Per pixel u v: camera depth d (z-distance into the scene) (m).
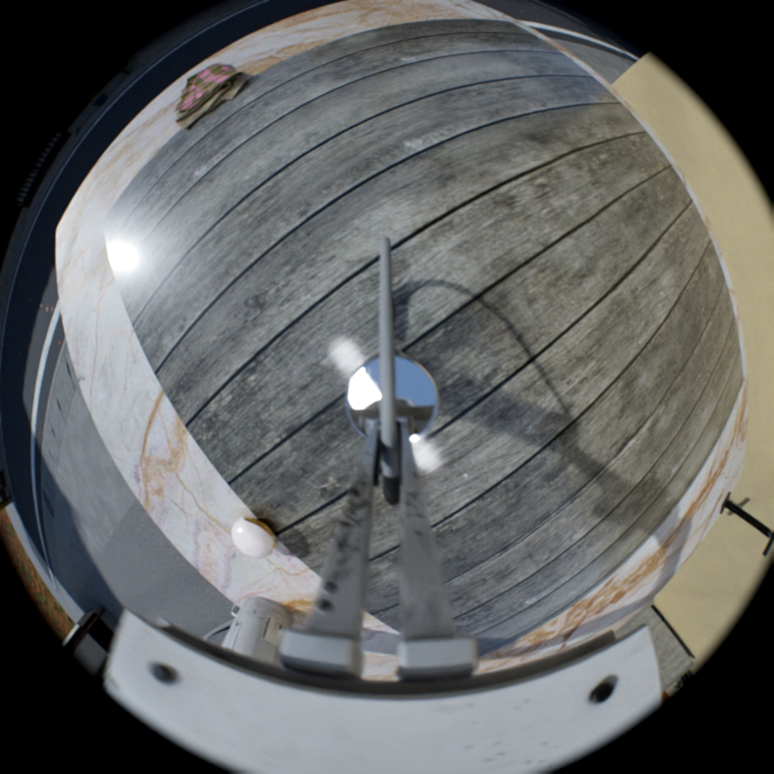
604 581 0.365
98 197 0.242
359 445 0.309
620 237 0.273
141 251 0.269
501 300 0.288
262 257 0.279
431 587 0.065
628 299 0.286
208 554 0.339
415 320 0.291
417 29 0.203
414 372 0.146
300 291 0.285
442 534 0.328
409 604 0.061
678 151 0.228
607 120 0.233
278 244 0.277
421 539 0.082
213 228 0.271
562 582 0.352
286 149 0.257
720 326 0.288
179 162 0.249
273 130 0.250
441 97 0.244
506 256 0.281
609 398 0.305
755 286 0.205
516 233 0.277
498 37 0.199
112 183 0.241
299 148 0.258
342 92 0.241
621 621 0.412
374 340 0.293
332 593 0.063
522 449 0.312
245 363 0.295
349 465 0.312
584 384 0.302
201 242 0.273
